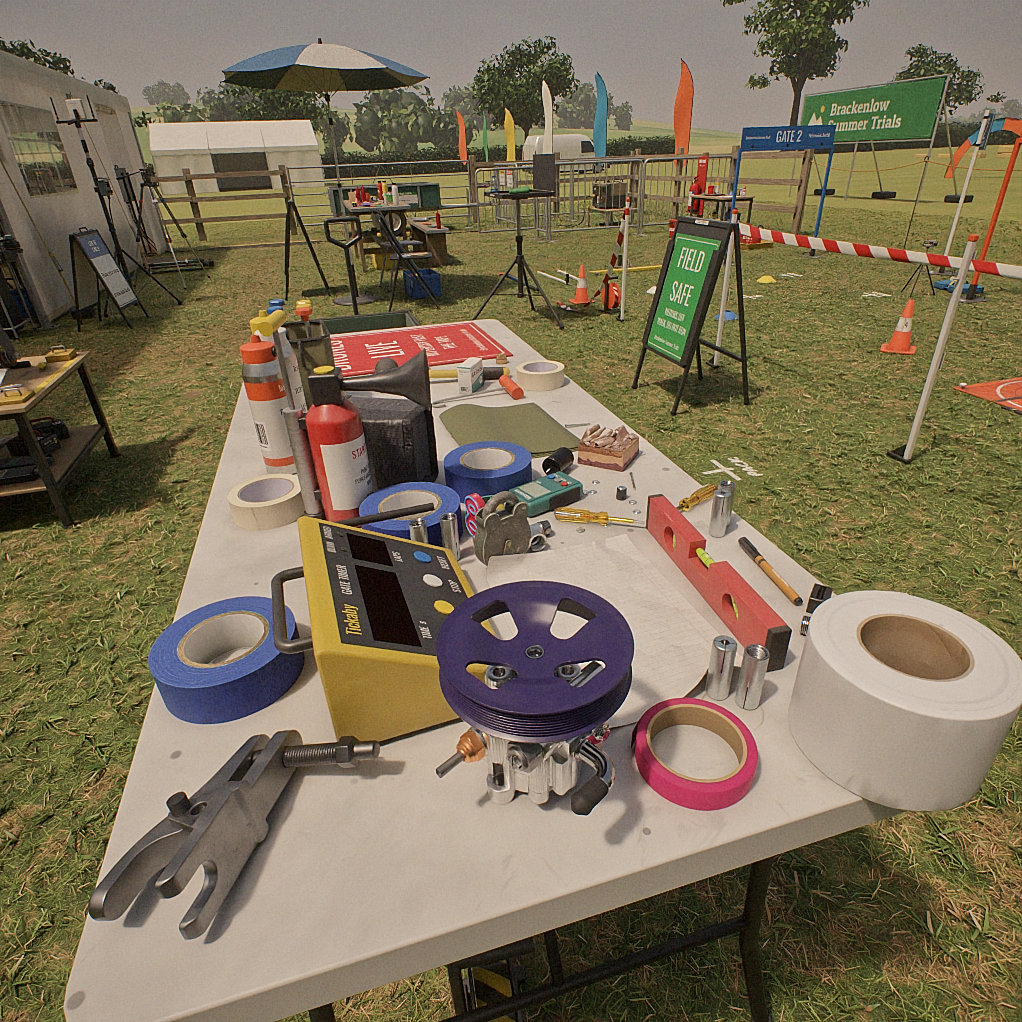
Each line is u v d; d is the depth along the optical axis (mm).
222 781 508
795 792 517
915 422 2606
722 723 560
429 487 915
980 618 1811
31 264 5643
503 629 708
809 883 1179
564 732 432
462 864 474
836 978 1043
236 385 4004
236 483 1061
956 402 3267
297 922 442
